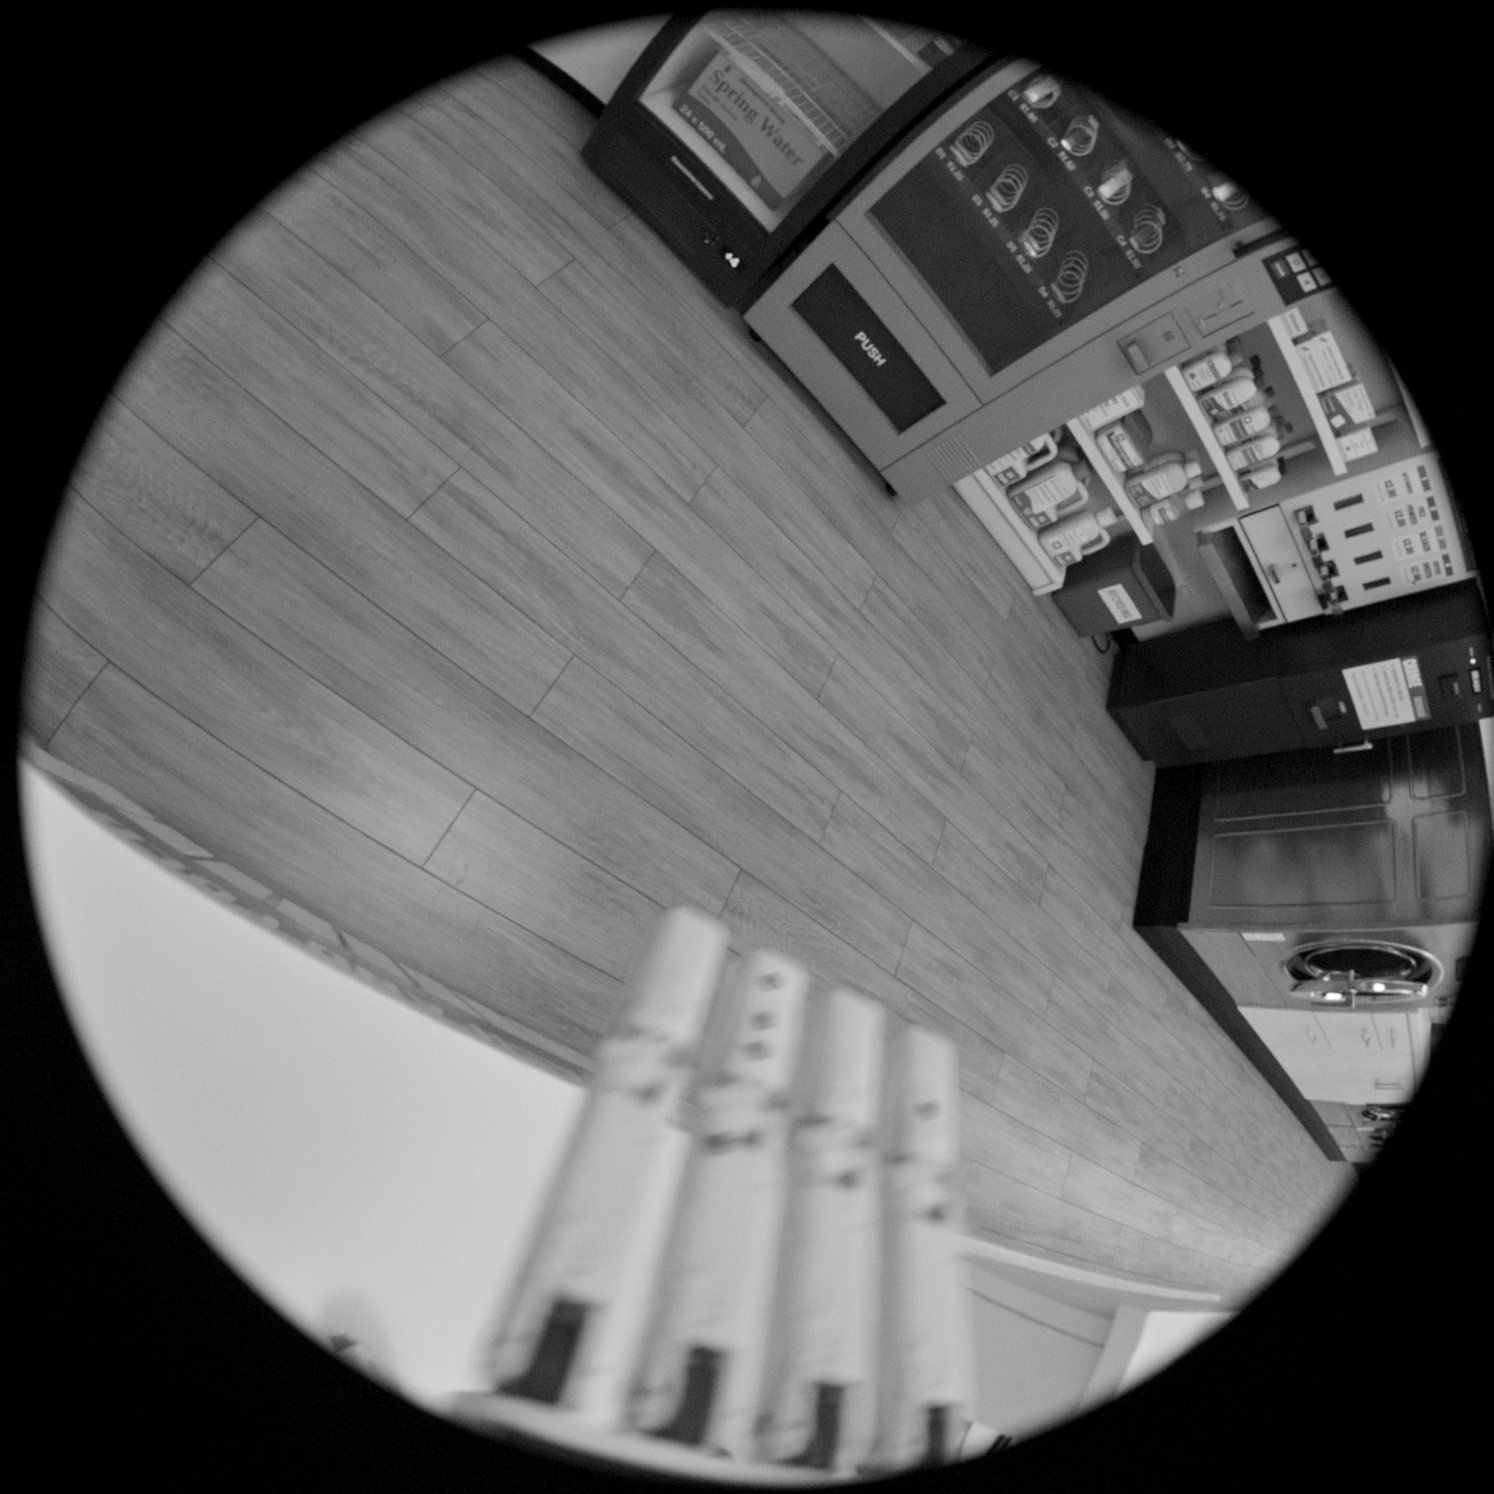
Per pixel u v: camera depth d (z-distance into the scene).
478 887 1.192
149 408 0.943
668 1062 0.113
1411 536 1.793
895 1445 0.075
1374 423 1.734
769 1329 0.088
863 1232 0.101
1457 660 1.800
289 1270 0.255
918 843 1.950
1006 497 2.349
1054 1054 2.224
